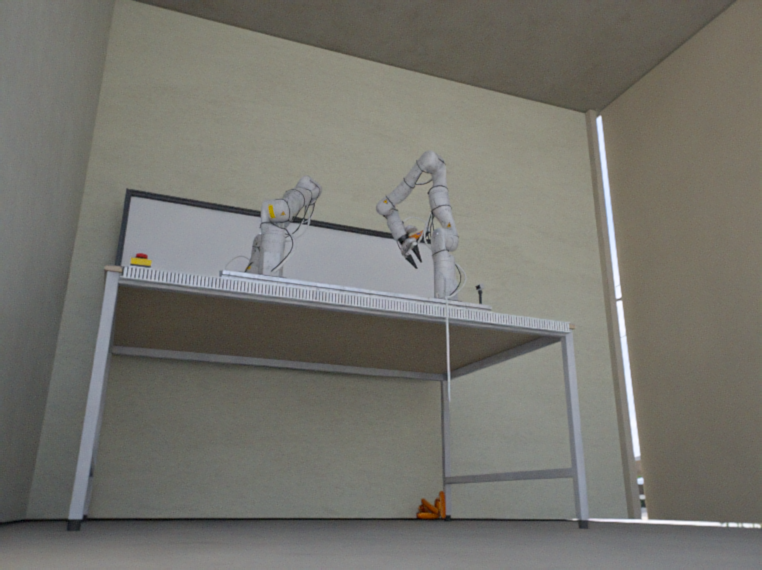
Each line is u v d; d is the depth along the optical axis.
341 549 1.157
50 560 0.912
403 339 3.076
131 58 4.038
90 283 3.558
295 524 2.727
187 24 4.247
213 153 4.040
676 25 4.330
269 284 2.364
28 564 0.852
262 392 3.706
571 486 4.223
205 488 3.452
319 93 4.446
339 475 3.719
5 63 1.663
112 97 3.919
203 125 4.073
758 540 1.819
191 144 4.006
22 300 2.294
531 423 4.258
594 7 4.176
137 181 3.819
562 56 4.624
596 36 4.429
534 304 4.550
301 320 2.776
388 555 1.024
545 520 4.331
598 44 4.505
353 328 2.894
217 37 4.296
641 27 4.347
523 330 2.770
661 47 4.533
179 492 3.403
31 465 3.085
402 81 4.728
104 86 3.922
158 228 3.544
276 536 1.636
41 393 3.083
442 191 2.909
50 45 2.216
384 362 3.572
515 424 4.214
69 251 3.414
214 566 0.820
